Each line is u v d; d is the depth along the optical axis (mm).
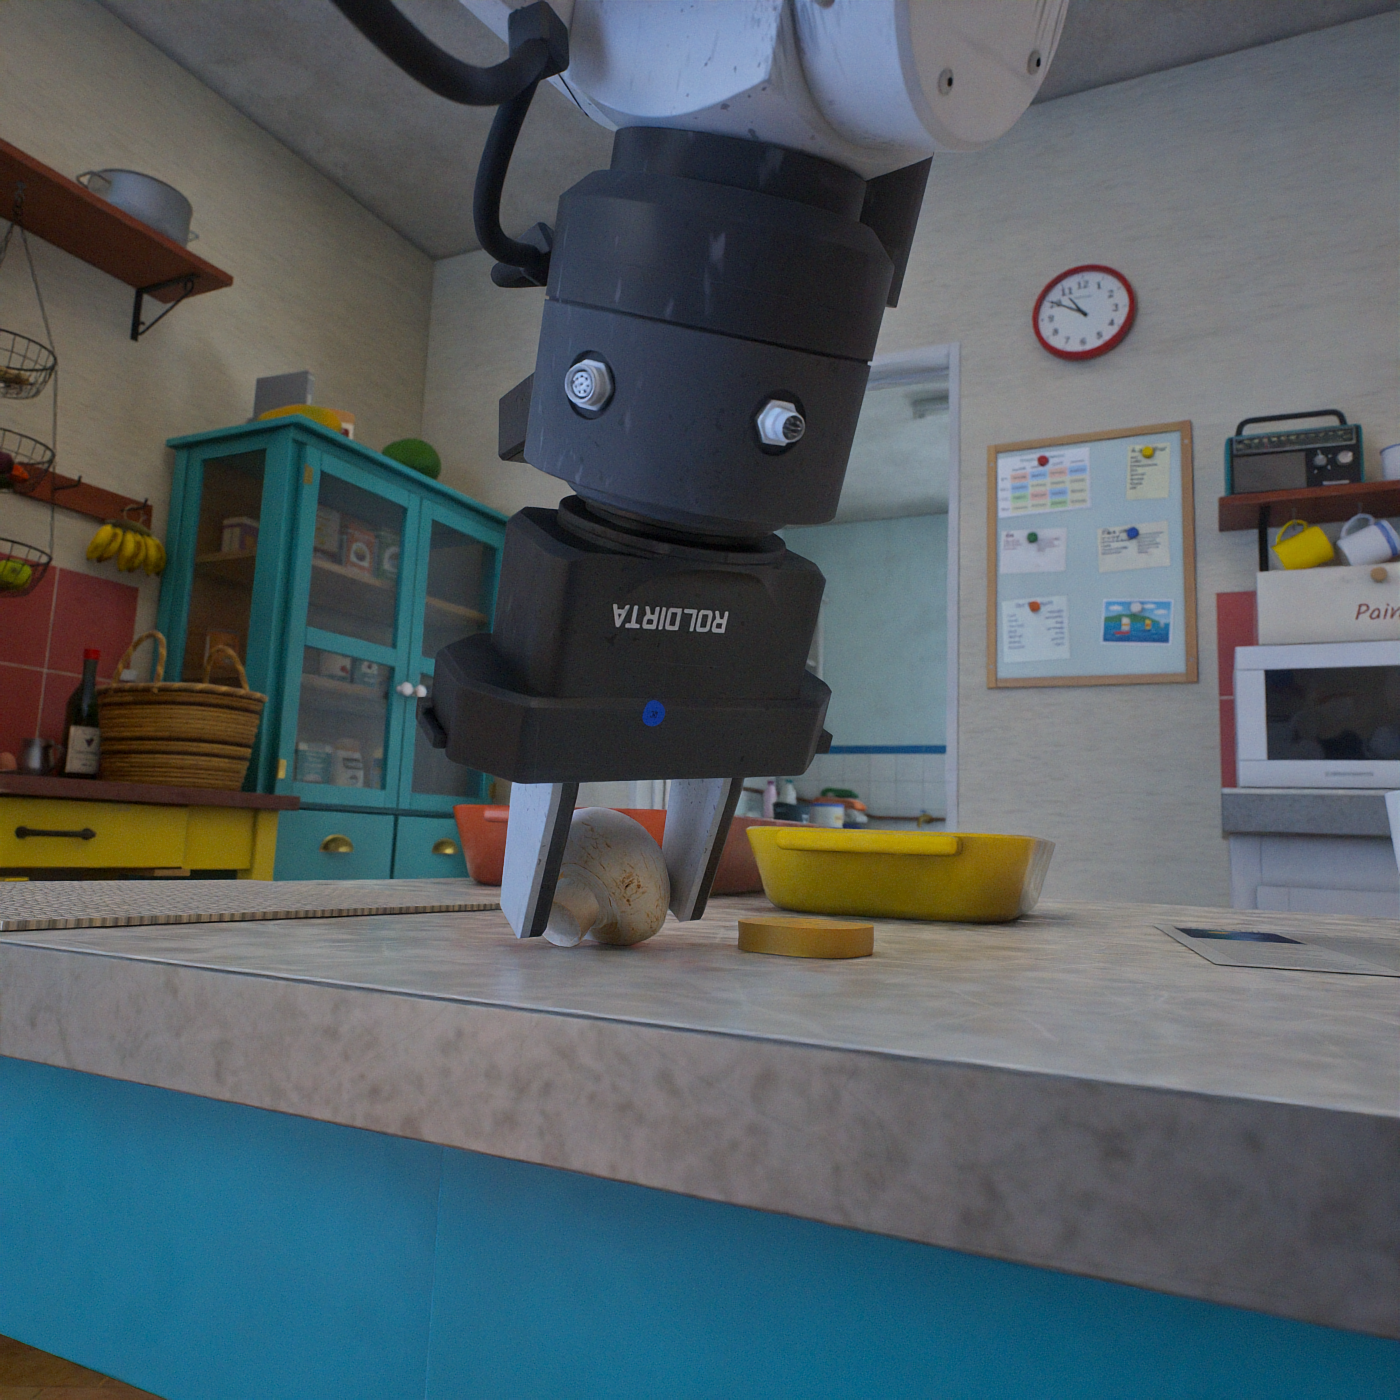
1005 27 227
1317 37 2410
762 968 300
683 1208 234
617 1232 240
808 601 301
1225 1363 186
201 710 2068
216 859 2048
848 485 5539
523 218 3268
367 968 265
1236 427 2369
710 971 287
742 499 257
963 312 2691
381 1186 294
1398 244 2278
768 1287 223
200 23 2526
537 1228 249
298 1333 300
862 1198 180
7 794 1740
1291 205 2384
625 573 272
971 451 2630
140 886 512
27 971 285
